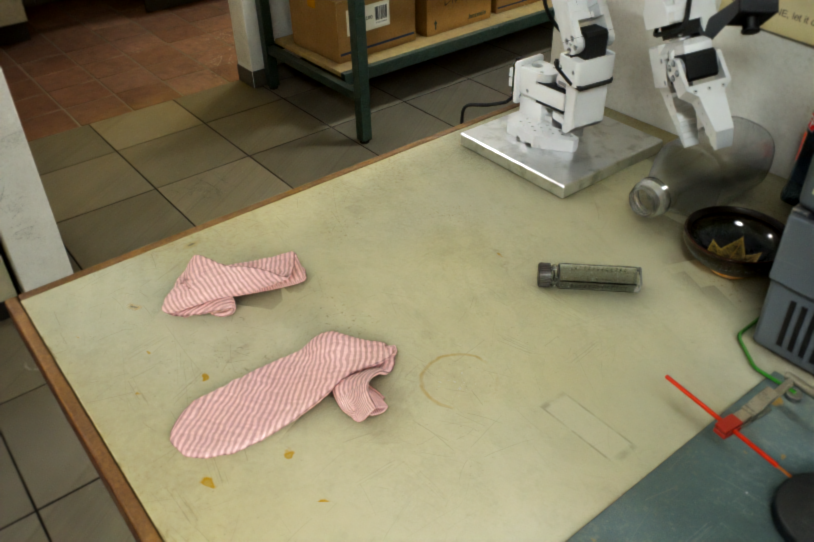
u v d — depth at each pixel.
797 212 0.543
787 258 0.555
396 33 2.815
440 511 0.504
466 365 0.616
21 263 1.815
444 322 0.660
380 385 0.600
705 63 0.673
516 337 0.641
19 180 1.723
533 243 0.754
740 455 0.532
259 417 0.569
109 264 0.744
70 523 1.419
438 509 0.505
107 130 2.780
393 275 0.717
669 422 0.561
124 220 2.275
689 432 0.553
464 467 0.533
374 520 0.500
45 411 1.651
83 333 0.661
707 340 0.632
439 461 0.538
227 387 0.595
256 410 0.575
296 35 2.858
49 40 3.595
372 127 2.743
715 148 0.674
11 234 1.768
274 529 0.496
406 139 2.658
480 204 0.816
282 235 0.777
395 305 0.680
